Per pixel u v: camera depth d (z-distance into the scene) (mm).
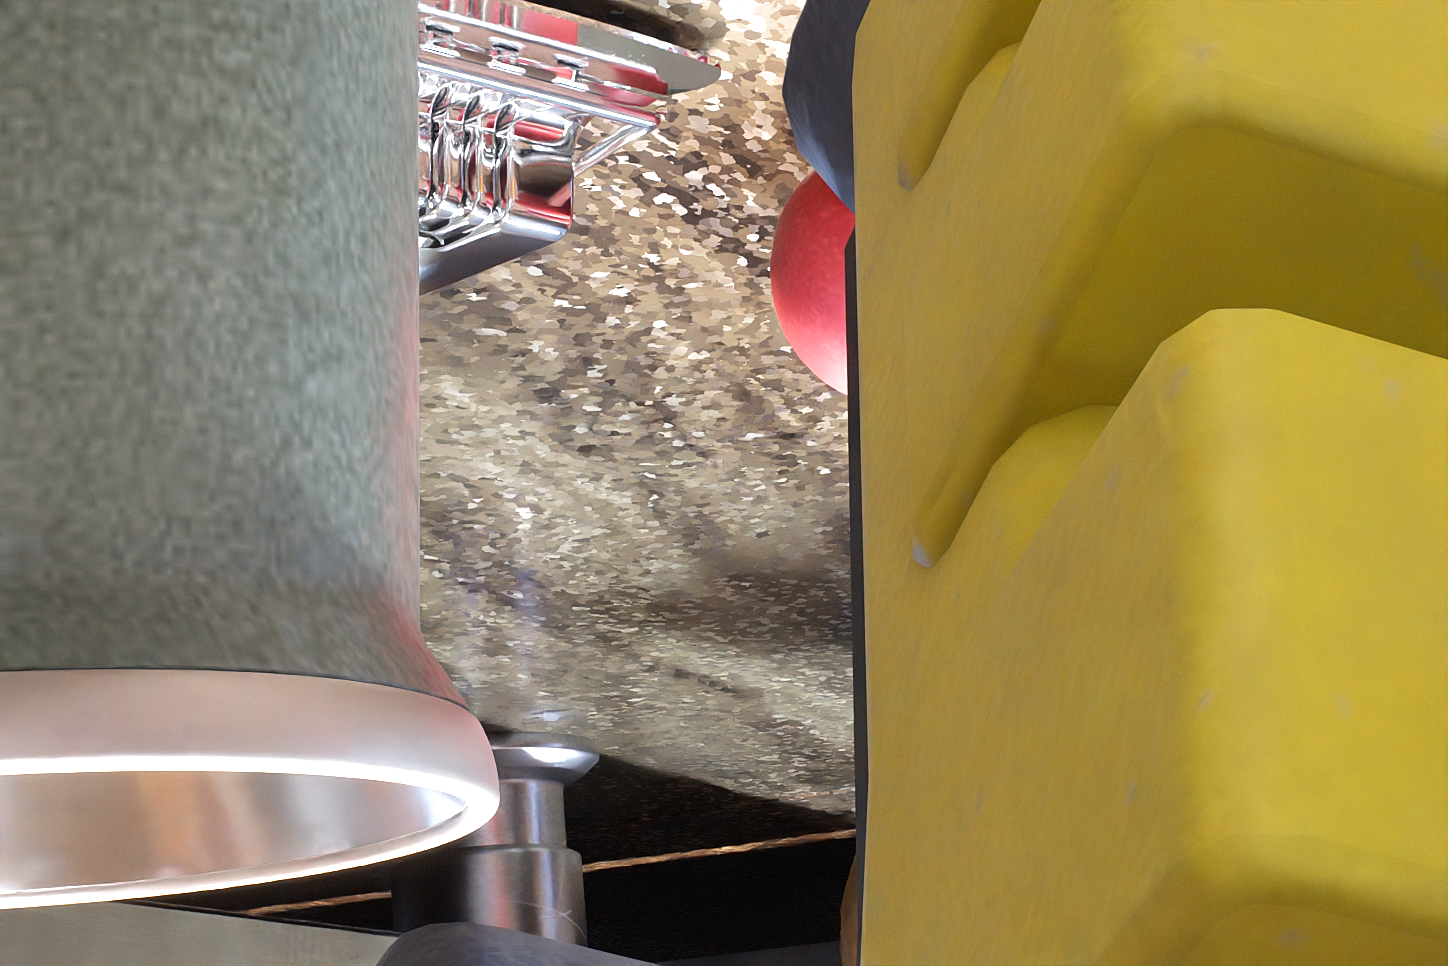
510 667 848
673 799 1118
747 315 548
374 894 1315
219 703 242
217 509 252
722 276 525
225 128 258
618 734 970
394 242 276
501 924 942
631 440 625
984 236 56
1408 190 51
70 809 311
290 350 260
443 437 611
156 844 311
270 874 309
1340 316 52
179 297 253
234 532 253
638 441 626
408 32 285
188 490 251
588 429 614
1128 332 53
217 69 258
